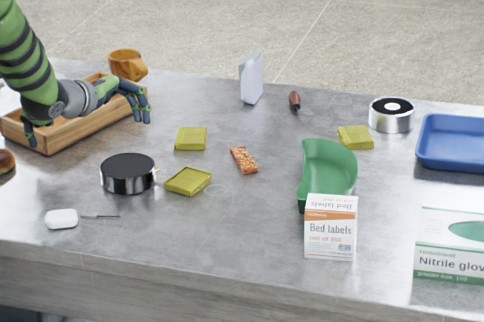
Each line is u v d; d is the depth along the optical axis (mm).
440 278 1834
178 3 5545
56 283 2018
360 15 5341
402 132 2318
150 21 5330
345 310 1812
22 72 1668
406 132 2321
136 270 1915
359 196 2088
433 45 4984
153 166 2130
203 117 2406
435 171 2168
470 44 4983
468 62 4804
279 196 2094
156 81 2583
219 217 2030
